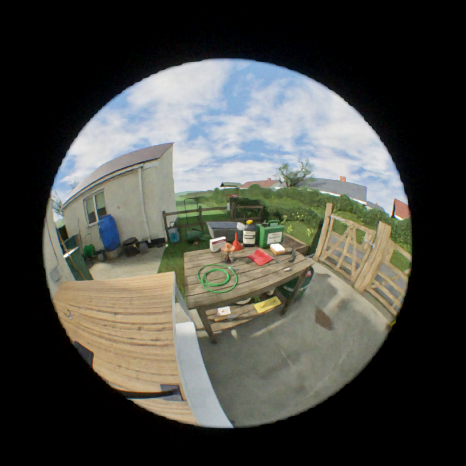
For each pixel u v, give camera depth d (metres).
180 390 0.095
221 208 3.164
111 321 0.227
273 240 0.963
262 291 0.617
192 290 0.552
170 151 3.706
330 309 0.904
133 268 1.785
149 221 2.573
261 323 0.986
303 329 0.803
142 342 0.213
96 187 1.387
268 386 0.335
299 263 0.742
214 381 0.425
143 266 1.884
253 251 0.935
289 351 0.622
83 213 1.381
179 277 1.674
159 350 0.209
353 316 0.622
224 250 0.736
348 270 1.474
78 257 0.635
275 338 0.794
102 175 1.403
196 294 0.533
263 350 0.696
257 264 0.765
